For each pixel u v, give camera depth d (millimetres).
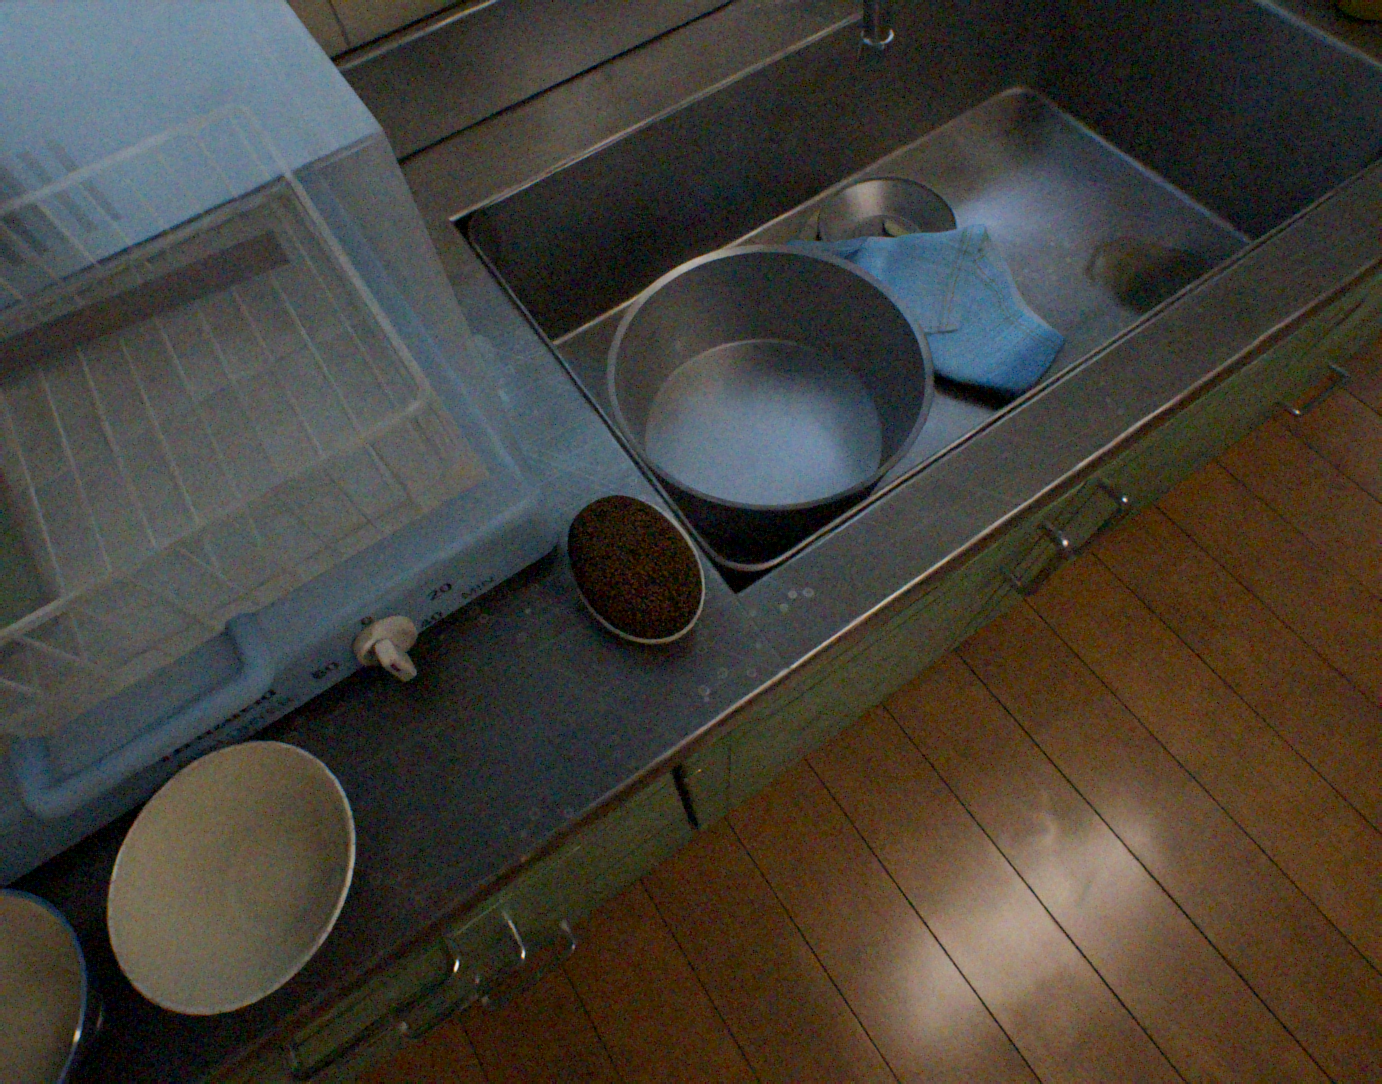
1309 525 1381
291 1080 502
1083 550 836
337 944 430
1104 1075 1053
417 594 455
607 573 469
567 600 511
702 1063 1087
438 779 466
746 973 1132
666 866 1201
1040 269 848
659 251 836
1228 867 1153
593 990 1134
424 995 518
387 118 674
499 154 706
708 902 1176
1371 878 1136
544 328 823
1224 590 1338
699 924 1163
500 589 517
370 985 571
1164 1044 1064
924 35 827
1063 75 930
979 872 1171
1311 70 725
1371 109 702
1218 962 1102
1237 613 1319
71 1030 411
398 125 684
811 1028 1097
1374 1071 1037
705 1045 1096
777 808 1228
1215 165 837
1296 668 1273
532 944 963
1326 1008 1071
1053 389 560
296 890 434
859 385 791
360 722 484
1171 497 1421
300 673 446
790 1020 1103
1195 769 1216
